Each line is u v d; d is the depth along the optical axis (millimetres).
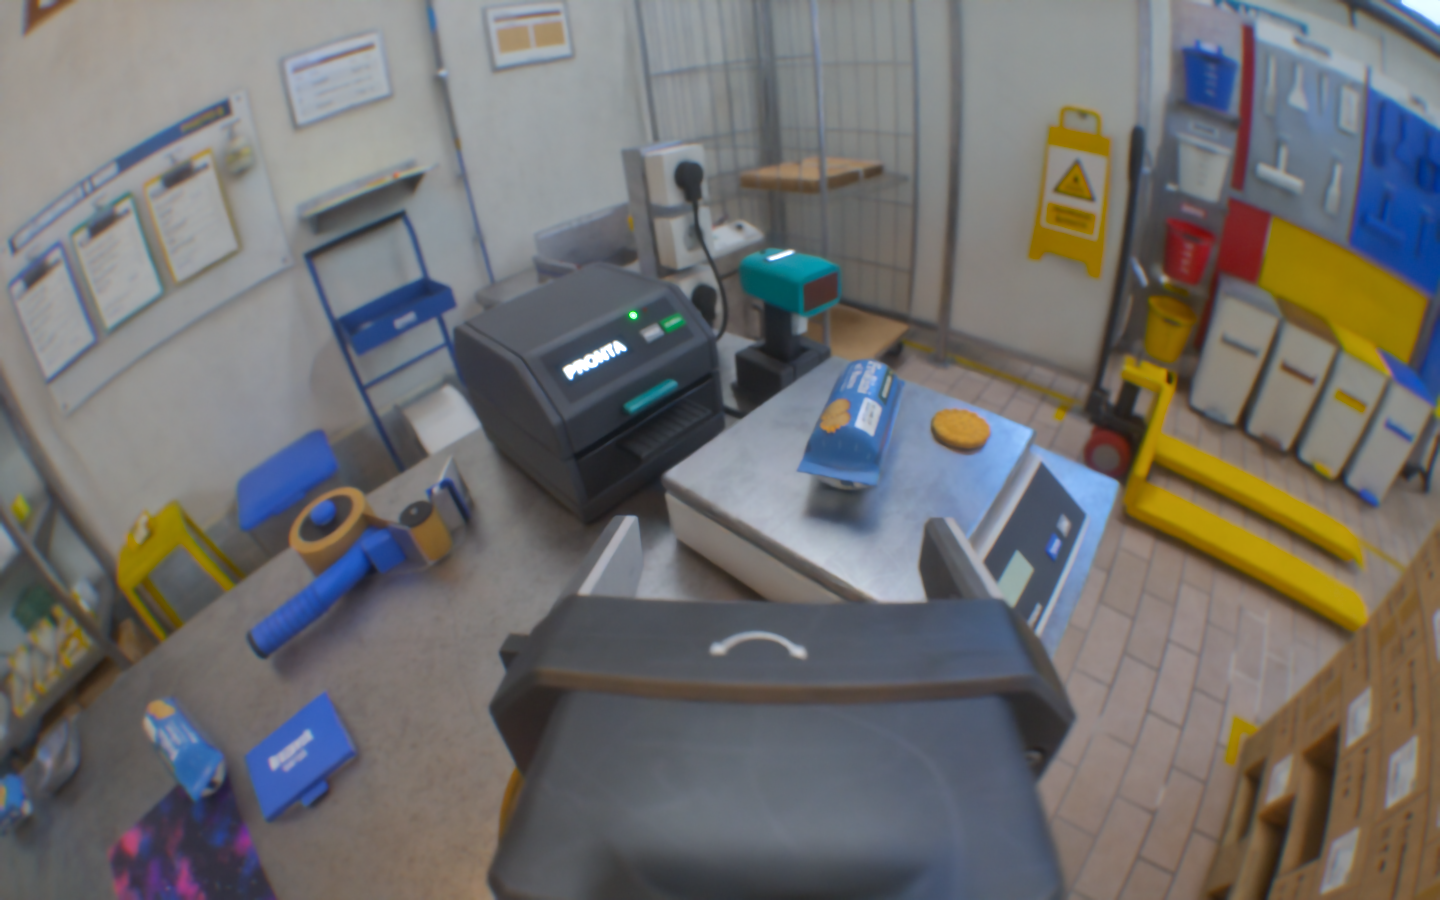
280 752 313
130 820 222
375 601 465
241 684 377
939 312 2250
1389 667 365
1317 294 1372
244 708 356
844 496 397
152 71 597
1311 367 1308
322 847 265
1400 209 768
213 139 846
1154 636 1146
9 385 538
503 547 513
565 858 58
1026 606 354
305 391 1371
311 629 436
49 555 732
